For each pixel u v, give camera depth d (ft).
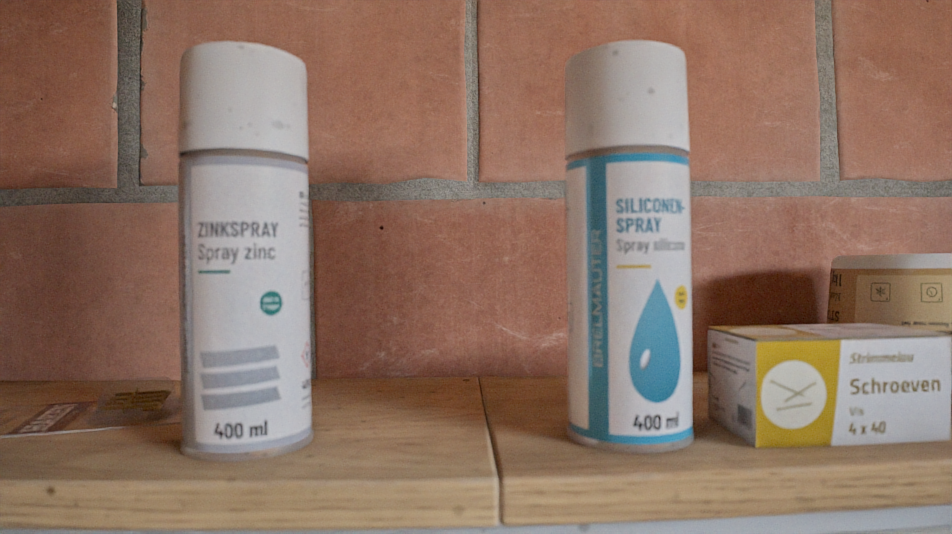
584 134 0.972
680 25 1.639
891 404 0.934
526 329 1.629
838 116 1.656
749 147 1.644
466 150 1.625
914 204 1.662
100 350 1.593
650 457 0.905
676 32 1.638
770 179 1.646
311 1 1.610
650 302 0.930
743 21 1.645
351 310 1.615
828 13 1.658
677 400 0.945
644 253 0.929
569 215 1.016
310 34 1.609
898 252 1.660
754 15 1.646
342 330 1.614
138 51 1.600
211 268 0.907
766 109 1.646
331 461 0.906
